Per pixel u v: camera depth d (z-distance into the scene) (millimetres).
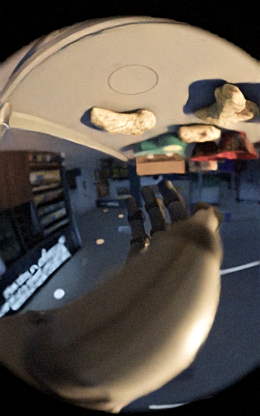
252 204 2078
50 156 2081
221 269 1655
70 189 5369
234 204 2263
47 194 2086
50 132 122
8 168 1063
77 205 6334
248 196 1924
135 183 6190
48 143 1523
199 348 509
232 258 1805
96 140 257
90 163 4810
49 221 2155
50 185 2165
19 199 1377
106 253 2809
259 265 1242
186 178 2406
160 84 70
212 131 155
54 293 1514
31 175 1625
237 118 69
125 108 128
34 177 1692
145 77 60
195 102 95
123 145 343
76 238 3031
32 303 1149
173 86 71
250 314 547
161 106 122
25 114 64
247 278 1165
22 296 1044
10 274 998
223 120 85
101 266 2339
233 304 886
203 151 268
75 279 1940
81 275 2061
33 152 1527
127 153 475
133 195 6488
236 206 2261
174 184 2519
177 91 79
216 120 95
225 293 1143
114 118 127
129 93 90
